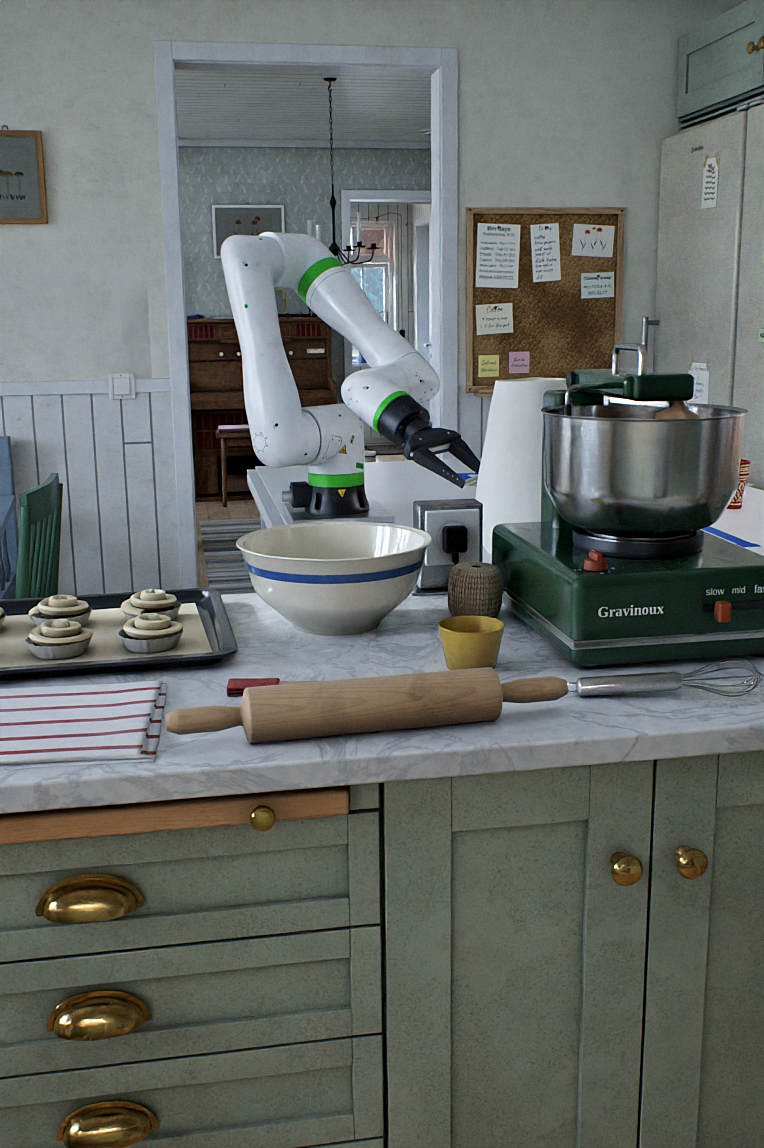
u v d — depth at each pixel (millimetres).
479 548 1772
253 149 8015
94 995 1157
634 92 3921
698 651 1386
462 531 1727
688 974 1280
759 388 3373
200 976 1184
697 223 3710
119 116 3652
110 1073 1181
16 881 1128
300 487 2738
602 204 3984
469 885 1216
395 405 2397
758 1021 1320
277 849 1161
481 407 4062
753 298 3380
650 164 3983
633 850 1233
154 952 1161
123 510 3919
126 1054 1180
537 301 4004
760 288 3337
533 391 2126
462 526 1733
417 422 2393
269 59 3683
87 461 3863
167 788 1095
